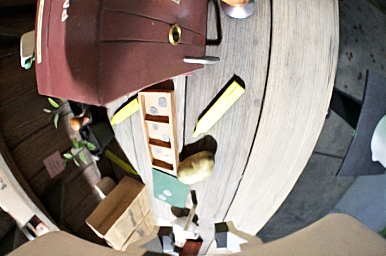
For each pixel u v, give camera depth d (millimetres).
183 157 368
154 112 320
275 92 230
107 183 487
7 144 171
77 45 62
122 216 351
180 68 159
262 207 349
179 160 365
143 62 98
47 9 58
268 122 257
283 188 302
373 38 355
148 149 357
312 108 212
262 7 172
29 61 131
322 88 190
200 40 199
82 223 472
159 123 315
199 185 382
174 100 297
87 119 406
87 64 65
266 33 193
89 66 65
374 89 157
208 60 160
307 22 151
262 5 170
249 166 309
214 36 225
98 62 62
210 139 313
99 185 468
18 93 195
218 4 194
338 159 930
